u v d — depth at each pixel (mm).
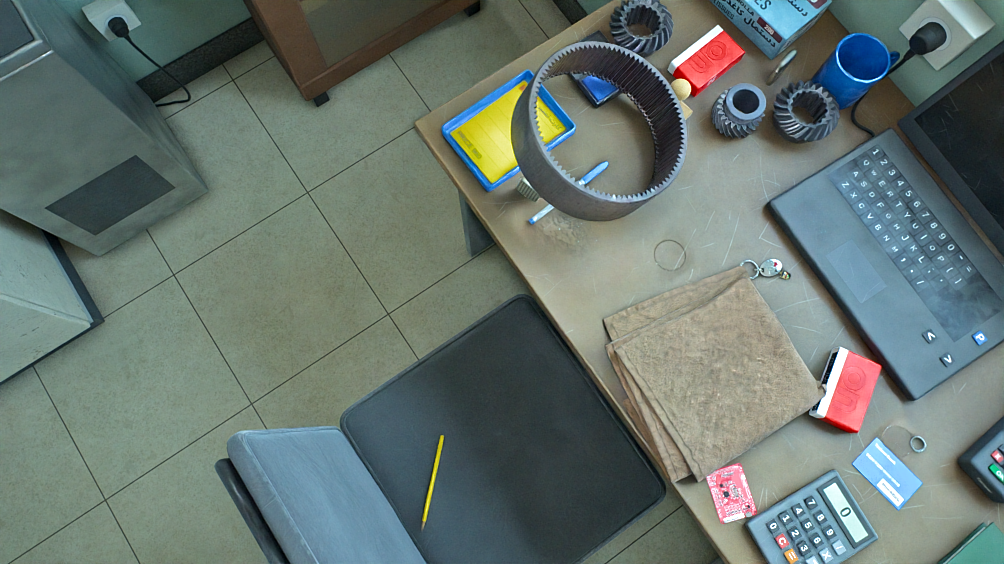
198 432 1723
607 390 1007
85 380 1747
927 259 1037
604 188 1079
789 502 962
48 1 1418
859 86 1038
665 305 1031
